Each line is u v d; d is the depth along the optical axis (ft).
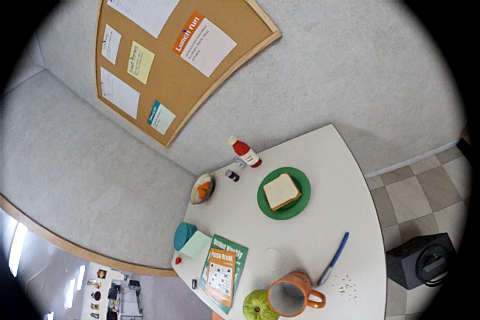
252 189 1.503
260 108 1.276
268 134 1.598
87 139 1.247
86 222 0.970
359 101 0.749
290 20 0.410
